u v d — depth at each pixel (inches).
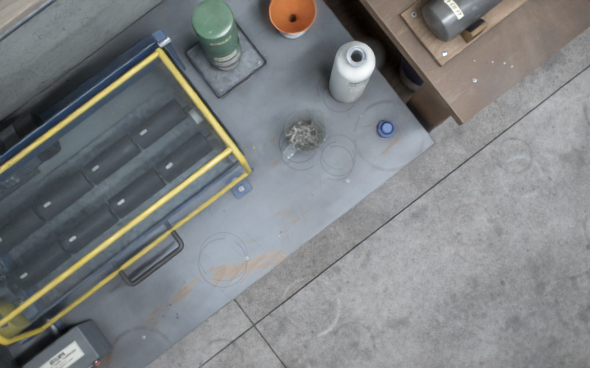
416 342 89.52
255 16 67.76
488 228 90.61
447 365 89.31
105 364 65.29
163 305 65.70
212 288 65.82
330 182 66.56
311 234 66.19
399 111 67.07
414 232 90.57
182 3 67.85
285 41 67.58
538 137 91.49
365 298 89.94
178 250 62.44
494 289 90.03
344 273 90.18
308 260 90.30
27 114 61.42
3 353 63.72
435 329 89.65
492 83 56.89
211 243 66.13
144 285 65.84
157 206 54.39
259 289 90.02
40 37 58.18
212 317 89.76
